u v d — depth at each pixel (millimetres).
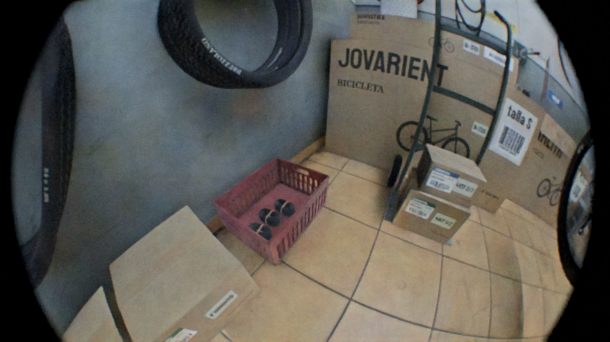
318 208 752
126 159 288
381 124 920
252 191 768
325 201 809
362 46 722
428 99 524
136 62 216
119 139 255
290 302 450
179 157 441
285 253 588
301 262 572
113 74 176
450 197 485
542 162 392
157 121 340
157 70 278
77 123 131
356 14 641
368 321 383
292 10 411
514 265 341
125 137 270
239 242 631
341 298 458
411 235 642
